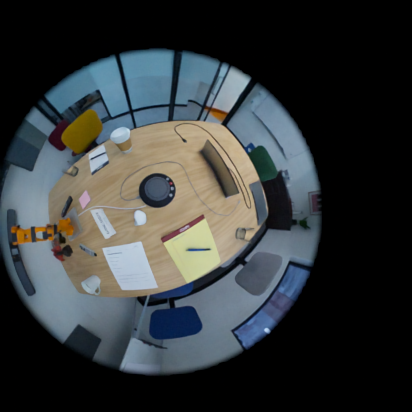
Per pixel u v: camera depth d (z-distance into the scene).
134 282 0.305
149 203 0.293
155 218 0.321
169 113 0.841
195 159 0.336
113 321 0.312
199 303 0.670
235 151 0.345
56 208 0.324
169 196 0.293
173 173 0.331
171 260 0.312
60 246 0.310
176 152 0.337
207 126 0.356
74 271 0.302
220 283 0.825
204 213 0.322
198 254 0.308
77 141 0.346
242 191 0.323
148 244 0.316
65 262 0.304
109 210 0.323
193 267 0.304
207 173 0.332
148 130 0.348
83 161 0.339
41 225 0.234
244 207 0.324
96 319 0.214
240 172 0.335
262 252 0.320
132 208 0.318
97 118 0.330
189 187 0.328
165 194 0.288
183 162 0.334
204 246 0.310
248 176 0.335
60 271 0.257
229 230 0.318
